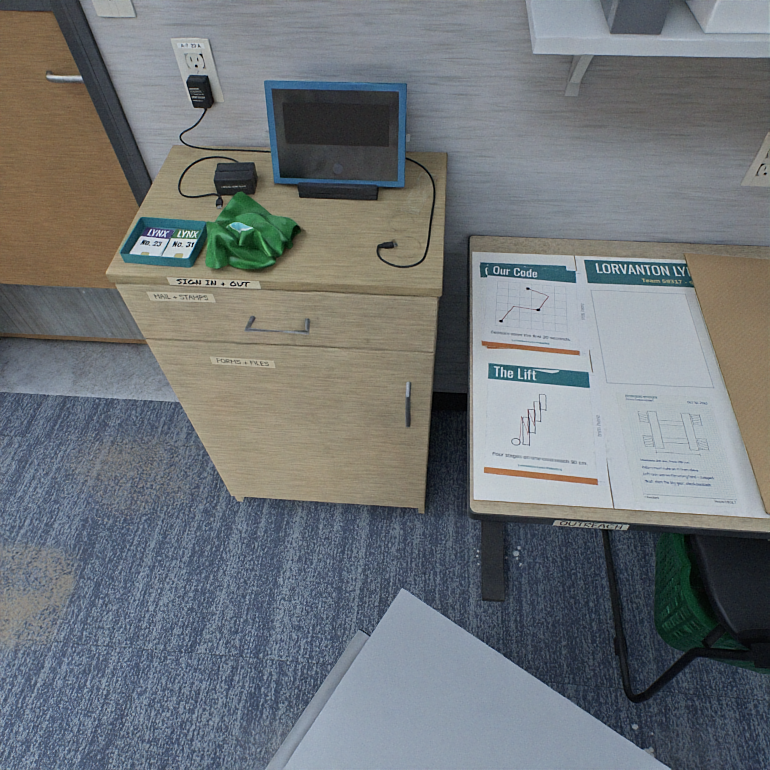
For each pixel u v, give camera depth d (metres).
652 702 1.438
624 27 0.759
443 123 1.147
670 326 1.175
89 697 1.466
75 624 1.571
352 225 1.059
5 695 1.472
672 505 0.948
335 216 1.075
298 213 1.082
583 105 1.097
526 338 1.161
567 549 1.668
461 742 0.463
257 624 1.563
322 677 1.484
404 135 1.044
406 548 1.678
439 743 0.463
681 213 1.270
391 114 1.025
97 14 1.029
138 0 1.010
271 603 1.594
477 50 1.033
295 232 1.030
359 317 1.036
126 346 2.142
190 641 1.540
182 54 1.074
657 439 1.021
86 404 1.997
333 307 1.020
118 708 1.451
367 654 0.503
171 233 1.047
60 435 1.925
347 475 1.539
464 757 0.457
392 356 1.118
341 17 1.007
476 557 1.659
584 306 1.209
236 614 1.579
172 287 1.012
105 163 1.524
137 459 1.866
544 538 1.689
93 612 1.589
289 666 1.500
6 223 1.718
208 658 1.515
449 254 1.415
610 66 1.037
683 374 1.103
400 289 0.971
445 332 1.645
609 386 1.090
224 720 1.431
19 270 1.875
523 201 1.277
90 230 1.714
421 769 0.453
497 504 0.959
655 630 1.536
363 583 1.622
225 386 1.246
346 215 1.076
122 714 1.443
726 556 1.187
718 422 1.040
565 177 1.222
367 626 1.555
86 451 1.887
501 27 1.000
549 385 1.093
